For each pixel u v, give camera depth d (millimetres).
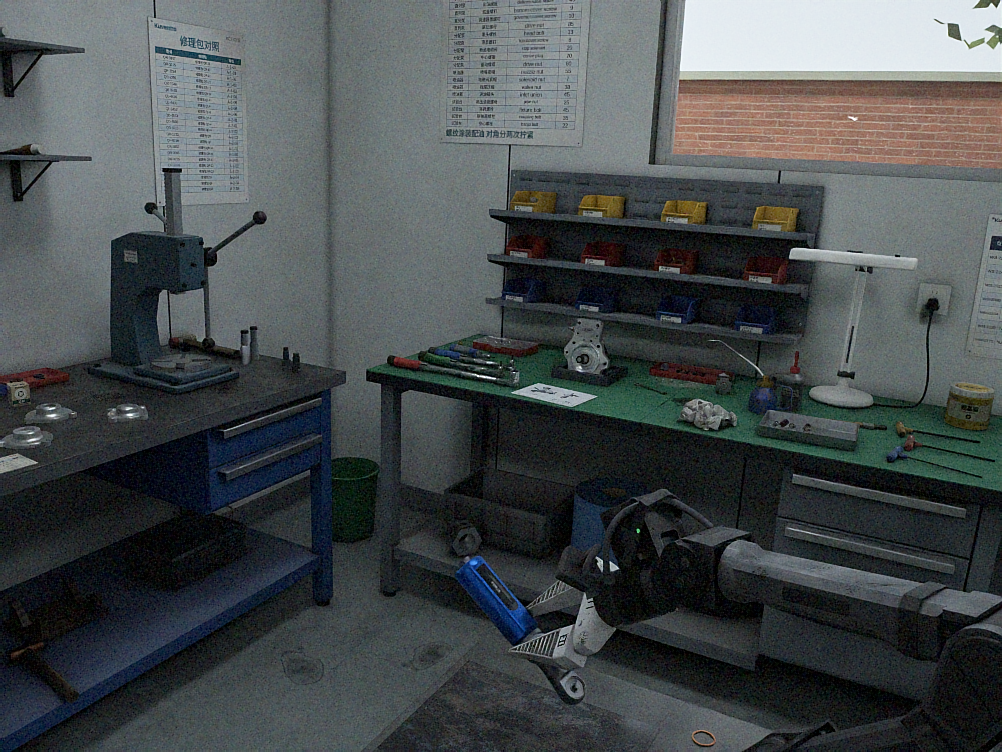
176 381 2330
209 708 2262
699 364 2882
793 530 2111
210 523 2949
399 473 2802
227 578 2575
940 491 1916
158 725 2183
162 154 2745
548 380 2636
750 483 2878
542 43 2919
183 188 2843
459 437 3439
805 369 2711
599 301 2985
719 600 779
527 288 3116
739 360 2811
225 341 3131
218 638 2593
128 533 2869
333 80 3389
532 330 3174
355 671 2461
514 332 3214
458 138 3158
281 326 3386
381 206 3398
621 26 2777
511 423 3303
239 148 3035
